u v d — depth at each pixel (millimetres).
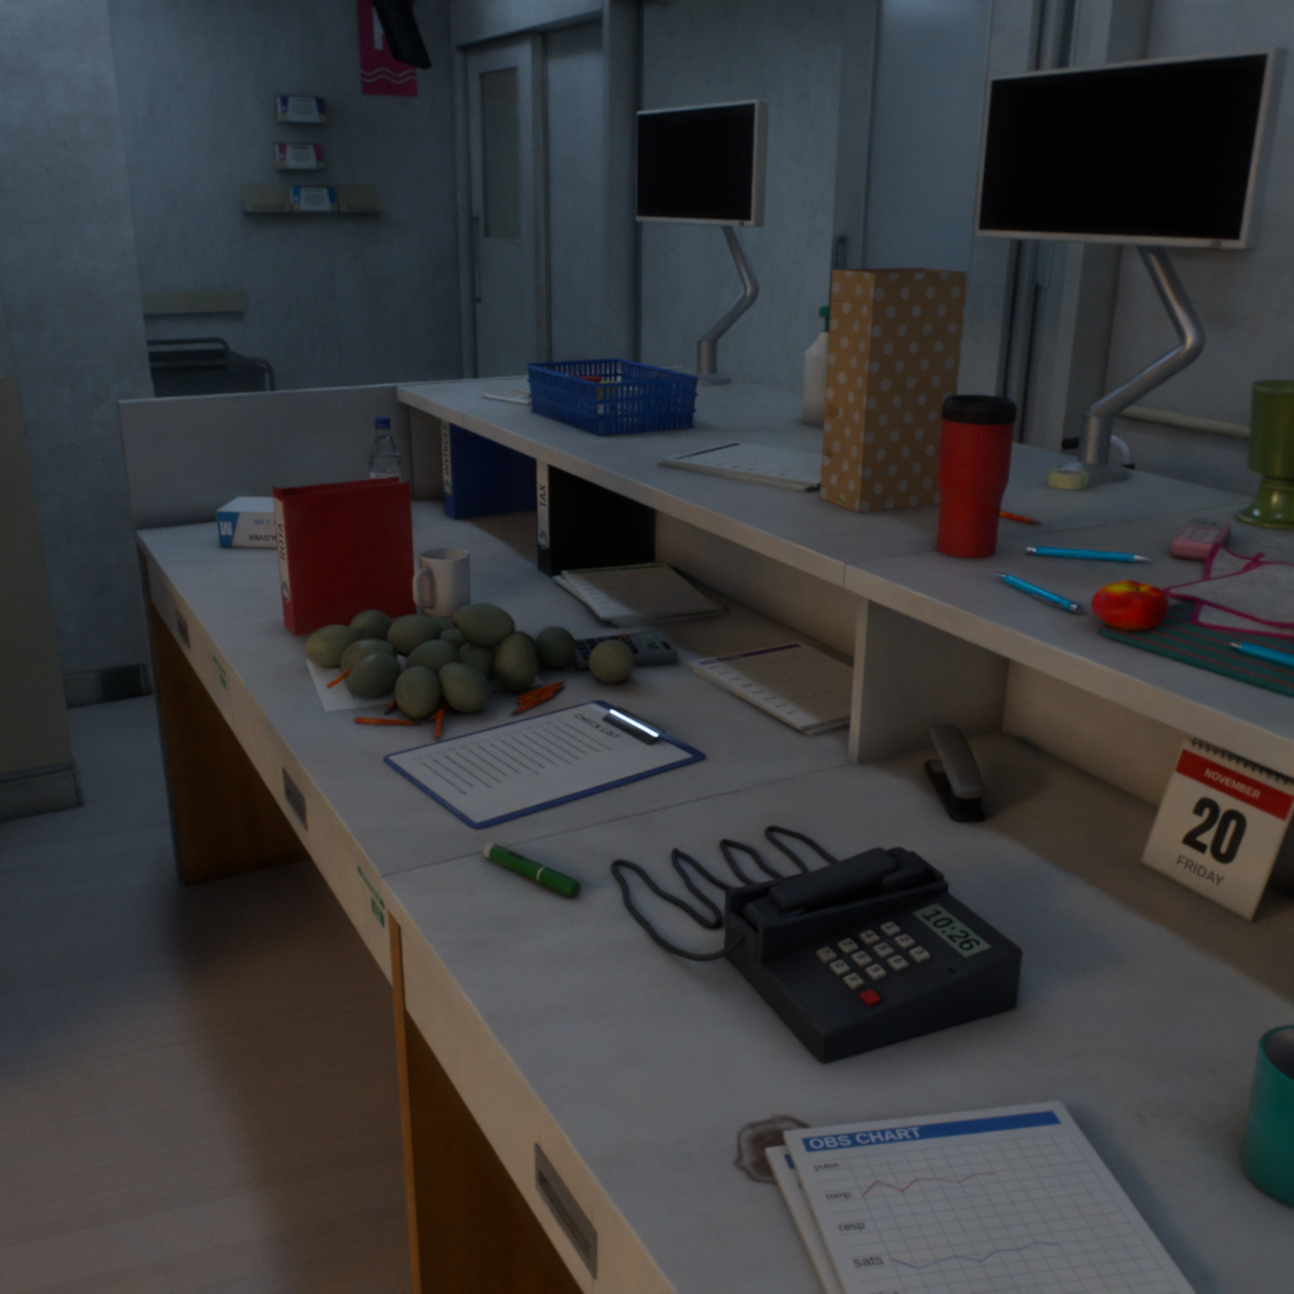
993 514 1459
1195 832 1265
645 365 2397
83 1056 2264
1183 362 1772
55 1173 1995
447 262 7694
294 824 1669
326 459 2722
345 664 1756
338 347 7530
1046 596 1309
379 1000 2429
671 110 2695
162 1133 2081
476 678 1655
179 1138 2071
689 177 2672
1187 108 1630
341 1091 2182
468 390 2681
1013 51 3658
